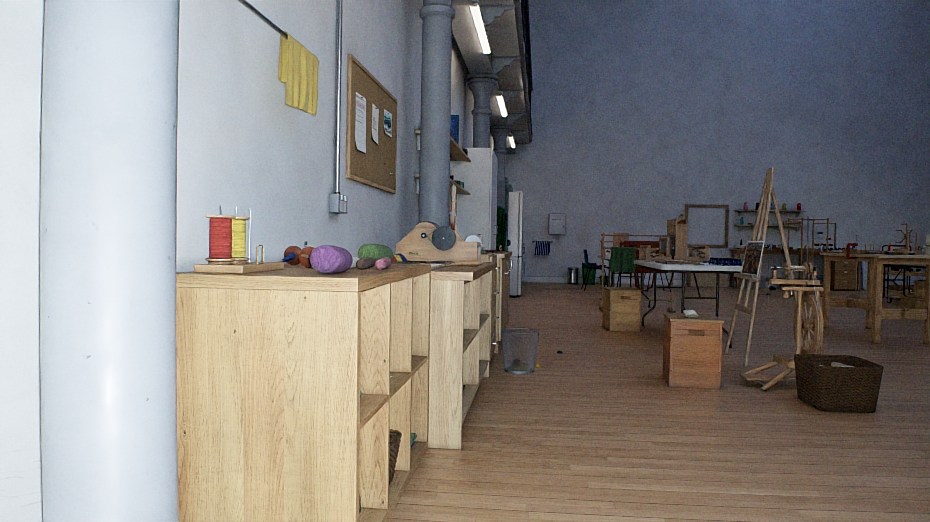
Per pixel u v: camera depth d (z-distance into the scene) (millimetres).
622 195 15253
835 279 14269
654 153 15151
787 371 4241
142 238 1103
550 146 15409
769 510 2285
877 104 14575
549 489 2478
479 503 2335
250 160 2247
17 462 1232
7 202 1202
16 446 1230
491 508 2292
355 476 1681
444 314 2943
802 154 14786
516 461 2796
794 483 2550
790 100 14787
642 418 3517
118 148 1073
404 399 2410
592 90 15272
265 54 2345
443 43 4649
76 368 1063
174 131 1174
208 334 1716
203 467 1727
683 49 15023
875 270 6385
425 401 2766
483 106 8242
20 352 1240
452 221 5203
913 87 14478
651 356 5489
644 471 2687
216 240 1821
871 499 2379
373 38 3839
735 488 2498
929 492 2441
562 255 15436
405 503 2323
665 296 11965
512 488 2484
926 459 2832
